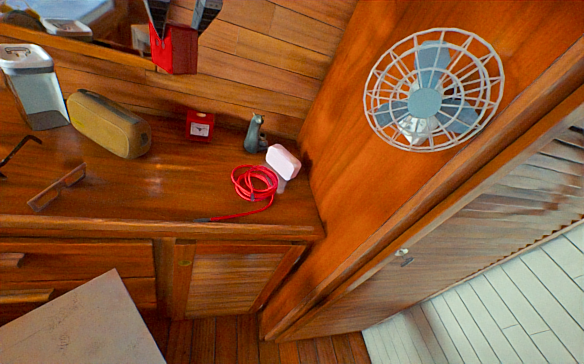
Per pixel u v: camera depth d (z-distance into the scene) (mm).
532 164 383
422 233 502
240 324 1248
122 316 427
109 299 438
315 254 790
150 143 713
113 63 736
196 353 1106
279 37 765
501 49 349
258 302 1100
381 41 604
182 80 808
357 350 1350
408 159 482
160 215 606
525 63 320
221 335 1187
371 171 582
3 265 516
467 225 535
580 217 616
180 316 1051
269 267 856
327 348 1306
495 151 373
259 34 749
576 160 398
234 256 741
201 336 1158
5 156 580
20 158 589
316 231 740
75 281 679
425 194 438
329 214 738
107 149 674
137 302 859
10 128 638
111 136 631
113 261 636
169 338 1113
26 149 611
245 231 639
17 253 540
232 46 760
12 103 698
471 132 375
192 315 1072
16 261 524
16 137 625
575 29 280
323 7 726
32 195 537
